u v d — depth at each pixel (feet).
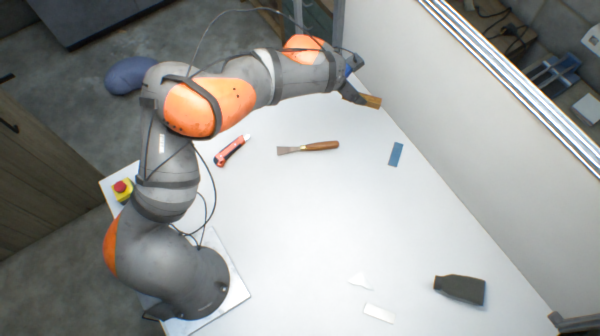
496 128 3.536
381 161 4.974
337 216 4.711
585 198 3.032
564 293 3.854
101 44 9.589
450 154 4.421
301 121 5.254
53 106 8.909
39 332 6.950
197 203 4.849
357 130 5.165
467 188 4.466
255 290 4.405
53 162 6.278
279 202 4.811
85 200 7.481
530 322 4.149
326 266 4.480
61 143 6.069
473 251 4.477
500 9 5.754
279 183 4.911
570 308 3.887
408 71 4.314
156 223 3.063
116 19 9.287
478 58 3.150
